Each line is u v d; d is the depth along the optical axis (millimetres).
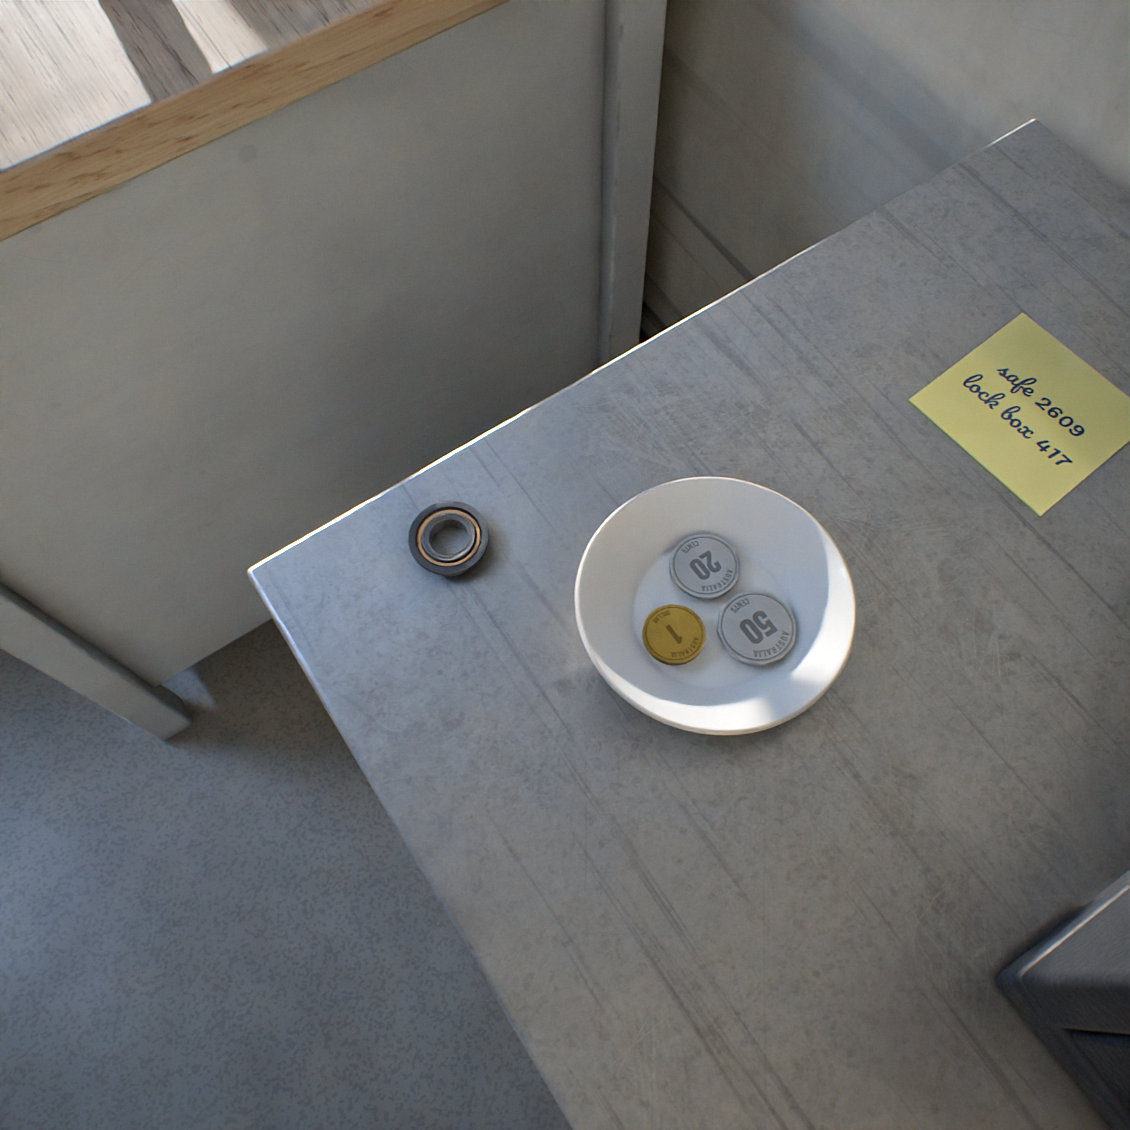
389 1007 1003
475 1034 991
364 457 922
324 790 1094
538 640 394
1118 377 435
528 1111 962
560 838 363
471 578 406
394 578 407
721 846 360
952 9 519
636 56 684
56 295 592
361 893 1049
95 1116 972
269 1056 988
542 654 392
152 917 1045
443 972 1015
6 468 679
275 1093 975
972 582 398
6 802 1099
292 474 878
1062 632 389
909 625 392
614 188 789
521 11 621
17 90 499
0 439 655
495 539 413
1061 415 427
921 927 347
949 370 438
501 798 370
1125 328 445
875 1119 324
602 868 358
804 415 432
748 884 355
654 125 754
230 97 512
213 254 634
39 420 662
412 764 376
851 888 353
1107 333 444
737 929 349
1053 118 502
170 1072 985
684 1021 337
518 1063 979
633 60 686
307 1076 980
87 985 1020
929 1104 325
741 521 396
